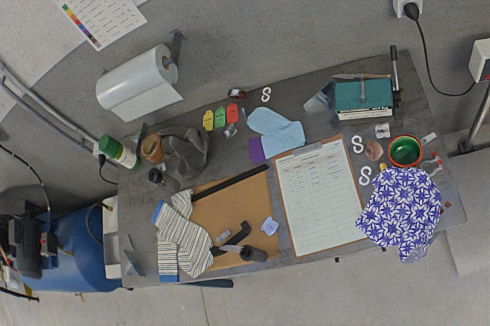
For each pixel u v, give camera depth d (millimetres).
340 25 952
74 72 690
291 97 1082
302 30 928
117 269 1170
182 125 1079
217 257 901
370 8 915
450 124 1806
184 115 1094
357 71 1101
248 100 1091
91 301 1612
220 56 918
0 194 953
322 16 898
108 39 663
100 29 618
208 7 736
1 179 859
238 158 1015
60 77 668
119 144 919
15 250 941
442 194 934
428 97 1481
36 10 414
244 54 946
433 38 1108
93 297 1625
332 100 1066
